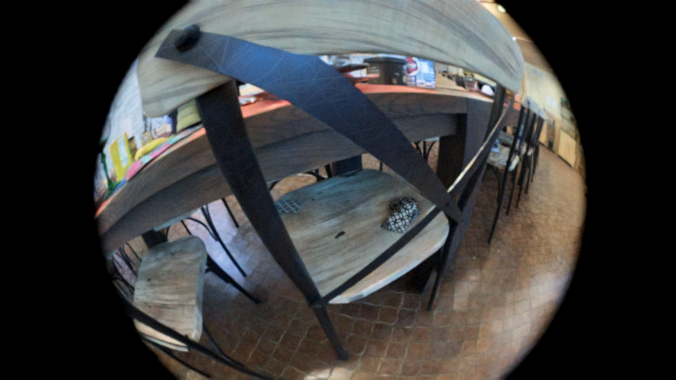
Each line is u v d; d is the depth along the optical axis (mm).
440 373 362
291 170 272
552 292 318
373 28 52
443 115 346
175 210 208
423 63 320
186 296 294
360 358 520
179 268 368
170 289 296
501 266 705
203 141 172
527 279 539
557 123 1703
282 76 60
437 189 186
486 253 814
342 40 56
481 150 204
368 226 478
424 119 330
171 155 155
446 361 405
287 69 60
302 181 1682
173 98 53
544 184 1200
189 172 177
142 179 136
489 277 683
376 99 241
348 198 586
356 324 660
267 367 464
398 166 125
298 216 537
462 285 707
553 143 2174
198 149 172
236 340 558
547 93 1607
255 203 127
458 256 858
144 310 184
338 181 674
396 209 507
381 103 247
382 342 570
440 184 185
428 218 239
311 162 279
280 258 180
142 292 237
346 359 509
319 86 70
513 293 529
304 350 560
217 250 1054
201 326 252
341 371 470
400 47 60
